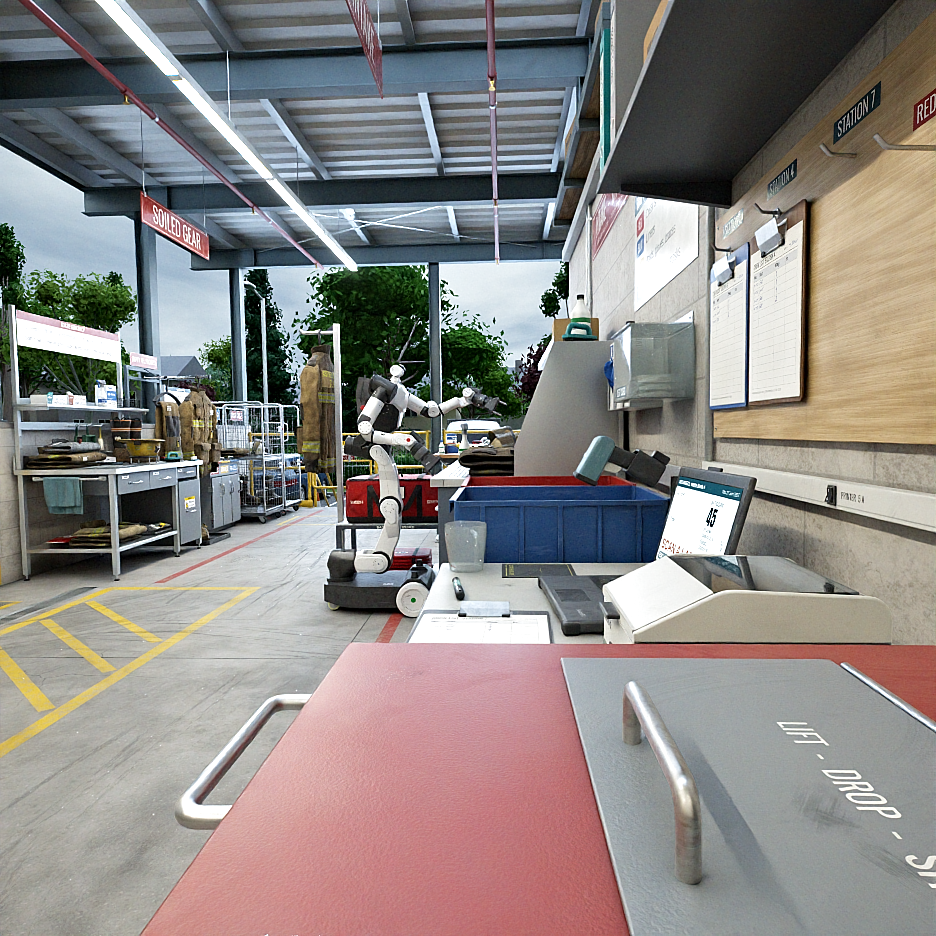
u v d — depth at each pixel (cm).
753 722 41.7
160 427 649.5
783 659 52.9
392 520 399.2
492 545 170.2
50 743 232.6
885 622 67.6
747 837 30.0
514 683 49.9
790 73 99.7
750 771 35.8
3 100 458.2
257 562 553.2
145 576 504.1
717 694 46.1
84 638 352.3
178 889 27.8
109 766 216.0
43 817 187.6
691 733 40.3
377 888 27.7
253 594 443.7
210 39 469.4
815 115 104.9
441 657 55.8
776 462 121.0
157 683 287.4
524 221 882.9
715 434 150.6
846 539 96.6
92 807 192.3
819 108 103.5
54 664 312.8
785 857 28.6
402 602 384.0
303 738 41.3
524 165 691.8
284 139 626.4
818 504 100.2
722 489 114.1
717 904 25.8
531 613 117.4
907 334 79.1
